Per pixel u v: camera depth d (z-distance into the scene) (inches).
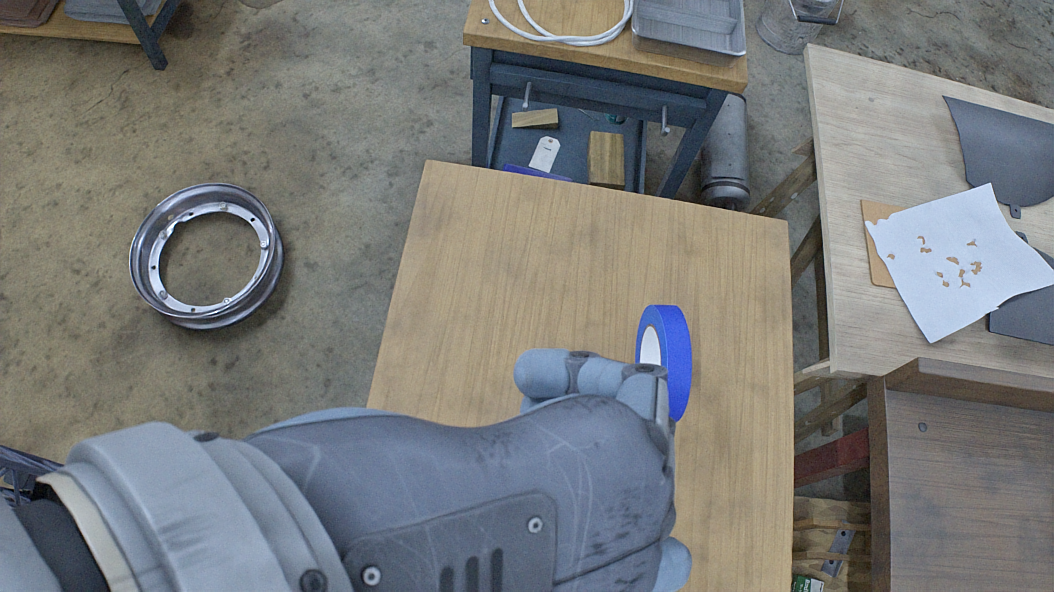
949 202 38.62
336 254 66.99
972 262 36.06
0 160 68.47
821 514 52.27
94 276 63.72
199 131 71.94
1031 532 26.11
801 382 45.00
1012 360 34.45
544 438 4.80
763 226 32.39
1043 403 27.46
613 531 4.93
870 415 29.30
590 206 31.99
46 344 60.30
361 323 64.19
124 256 64.92
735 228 32.19
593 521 4.77
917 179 39.18
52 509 3.03
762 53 84.13
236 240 66.72
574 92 40.38
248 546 2.98
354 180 70.76
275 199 69.06
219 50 77.11
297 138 72.47
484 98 43.19
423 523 4.00
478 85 42.07
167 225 64.90
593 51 37.30
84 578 2.69
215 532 2.94
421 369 28.00
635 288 30.38
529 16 37.72
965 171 39.22
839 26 88.27
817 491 60.83
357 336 63.62
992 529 26.07
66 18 72.01
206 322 62.02
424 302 29.25
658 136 76.56
